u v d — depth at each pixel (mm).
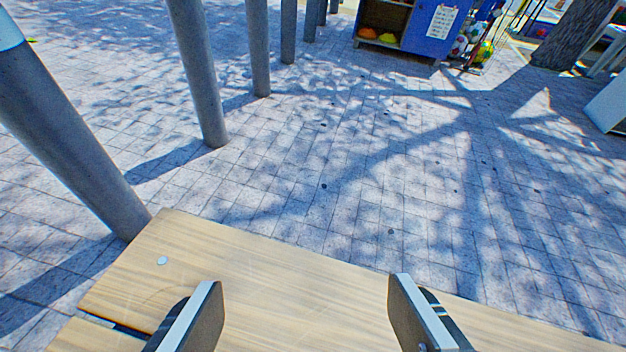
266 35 1400
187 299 92
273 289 226
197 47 933
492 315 234
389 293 103
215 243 248
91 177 643
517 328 229
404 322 88
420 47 2274
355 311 222
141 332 201
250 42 1414
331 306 222
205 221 263
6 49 426
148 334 196
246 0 1269
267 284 228
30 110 488
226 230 259
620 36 2487
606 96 1942
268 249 251
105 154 666
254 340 198
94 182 655
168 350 67
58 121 531
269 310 214
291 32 1857
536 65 2775
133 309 202
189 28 882
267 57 1489
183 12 845
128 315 199
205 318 83
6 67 434
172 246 241
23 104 476
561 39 2662
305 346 199
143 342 189
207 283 95
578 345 225
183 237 248
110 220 769
